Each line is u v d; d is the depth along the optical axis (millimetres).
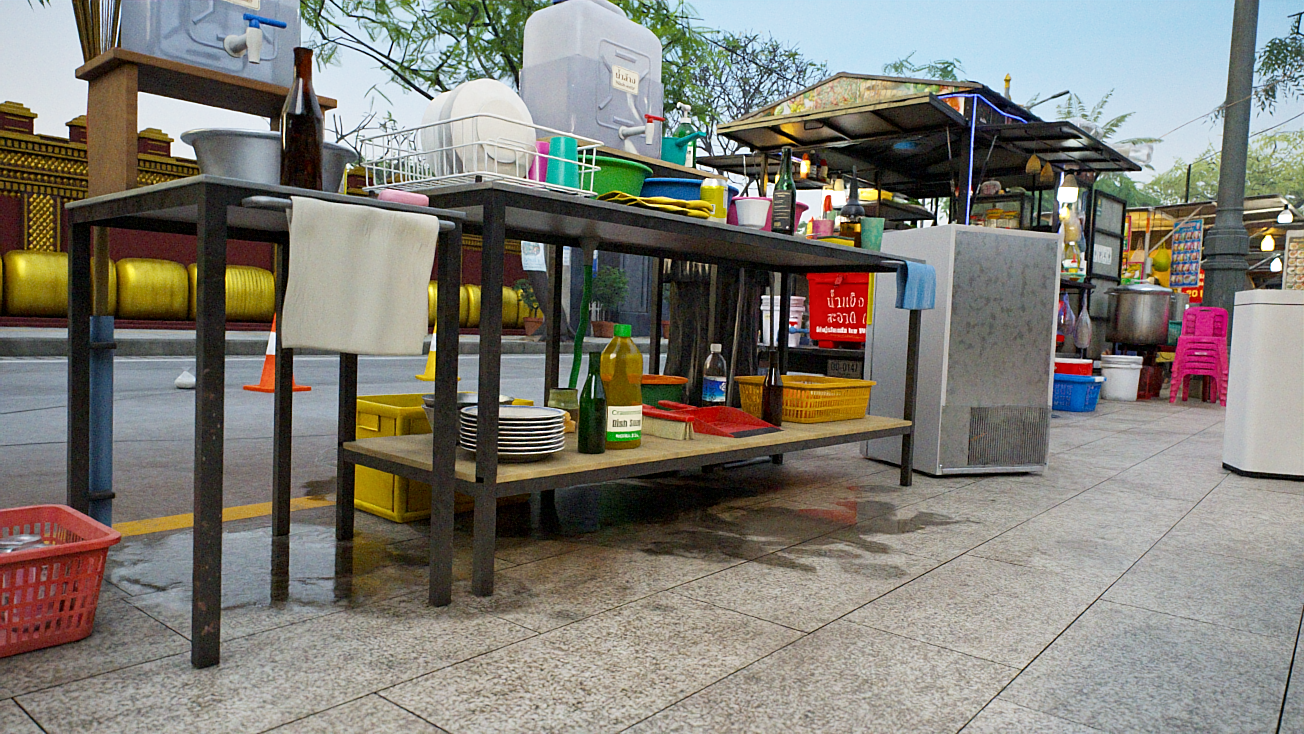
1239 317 3339
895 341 3097
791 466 3017
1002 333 2933
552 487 1602
